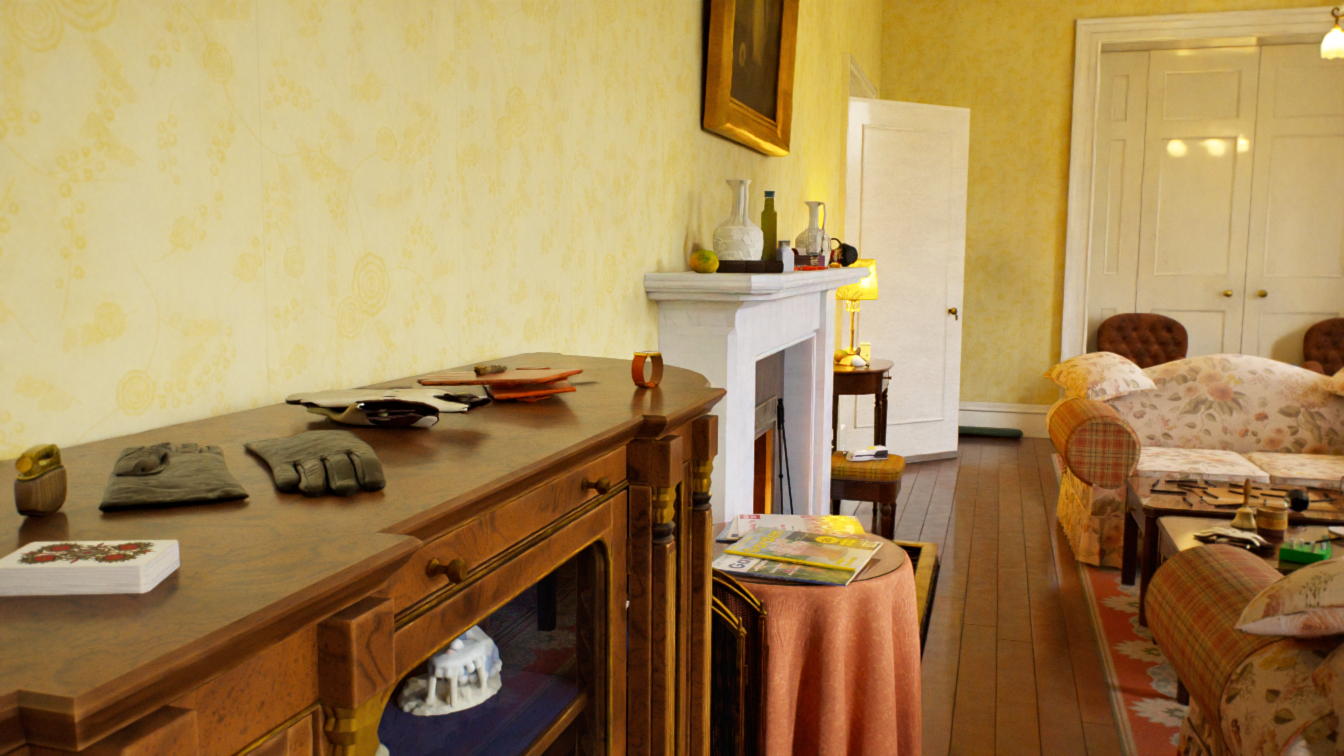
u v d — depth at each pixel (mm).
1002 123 7901
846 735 2337
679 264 3236
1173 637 2339
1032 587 4409
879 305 6725
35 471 797
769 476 4312
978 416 8139
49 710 480
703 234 3482
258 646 622
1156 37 7537
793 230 4977
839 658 2235
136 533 761
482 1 1966
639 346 2906
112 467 989
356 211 1610
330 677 700
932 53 7992
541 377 1422
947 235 6946
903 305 6822
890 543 2569
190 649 548
